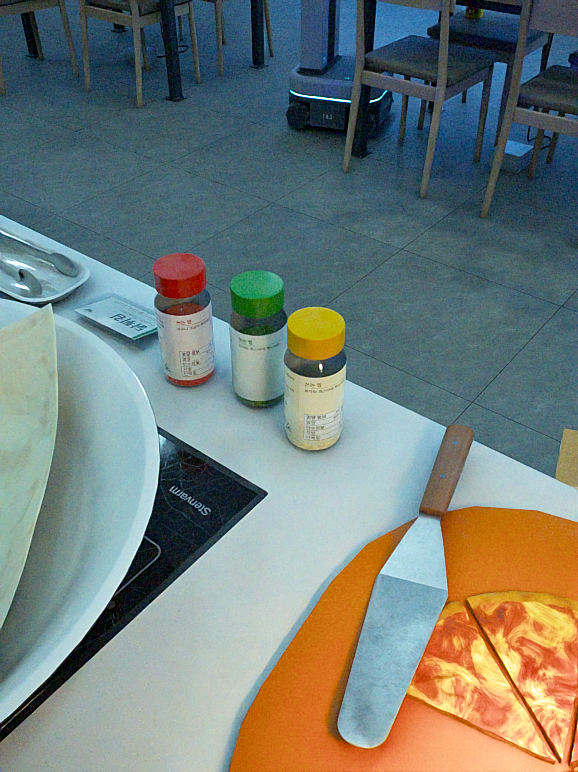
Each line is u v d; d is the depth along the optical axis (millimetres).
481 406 2083
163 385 747
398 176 3213
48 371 598
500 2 2624
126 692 503
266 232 2846
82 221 2920
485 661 504
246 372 691
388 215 2944
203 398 731
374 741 454
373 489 640
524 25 2493
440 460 625
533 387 2144
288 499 632
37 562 539
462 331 2353
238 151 3424
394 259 2689
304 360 670
